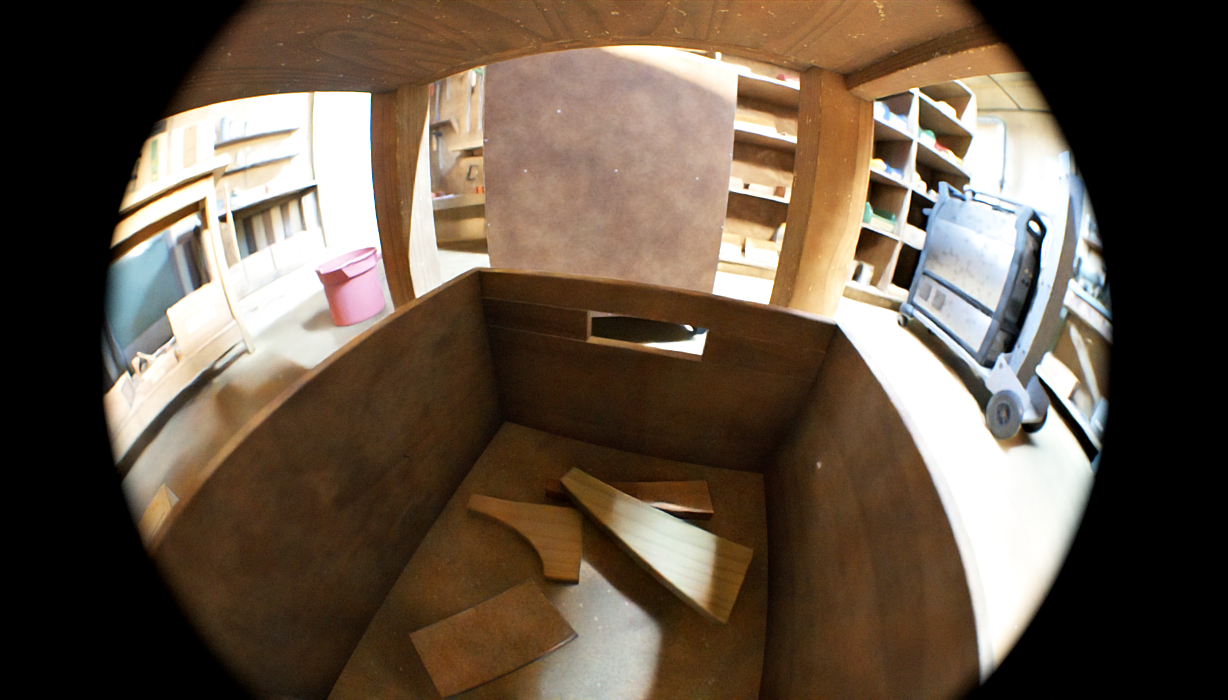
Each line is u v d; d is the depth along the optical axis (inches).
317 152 75.93
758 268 59.41
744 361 9.46
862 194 10.92
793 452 9.40
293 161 66.84
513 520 9.22
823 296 14.45
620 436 12.73
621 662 5.62
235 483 2.33
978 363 23.36
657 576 7.41
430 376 8.81
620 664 5.56
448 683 3.89
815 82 9.03
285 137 56.62
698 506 9.96
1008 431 13.77
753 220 67.20
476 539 8.98
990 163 34.66
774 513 9.33
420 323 8.03
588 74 18.69
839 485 5.91
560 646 5.92
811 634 3.99
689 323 9.34
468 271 10.24
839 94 8.48
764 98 47.30
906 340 40.25
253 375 23.45
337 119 78.79
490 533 9.29
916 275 39.97
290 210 75.39
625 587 7.93
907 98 27.66
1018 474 10.19
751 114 53.05
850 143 9.75
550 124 20.81
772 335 8.74
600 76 18.94
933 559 2.02
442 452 9.72
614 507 9.24
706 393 10.49
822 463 7.16
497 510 9.48
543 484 11.46
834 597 4.06
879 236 51.90
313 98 59.12
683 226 27.78
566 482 10.02
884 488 4.13
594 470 12.23
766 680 4.22
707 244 29.16
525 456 12.63
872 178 46.65
